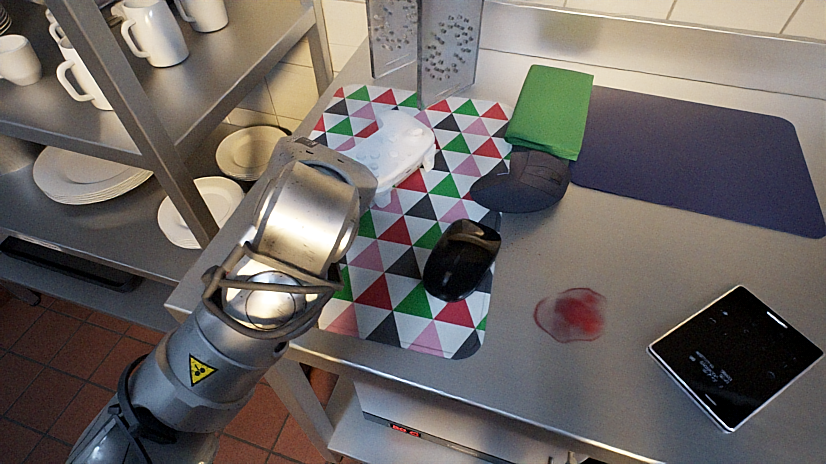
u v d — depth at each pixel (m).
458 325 0.424
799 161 0.562
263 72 0.682
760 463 0.347
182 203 0.586
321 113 0.643
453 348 0.409
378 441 0.967
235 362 0.246
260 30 0.723
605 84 0.681
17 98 0.609
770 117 0.620
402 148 0.528
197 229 0.630
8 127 0.584
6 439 1.166
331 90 0.680
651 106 0.640
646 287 0.450
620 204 0.522
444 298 0.426
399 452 0.952
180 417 0.243
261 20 0.745
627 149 0.581
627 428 0.364
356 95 0.668
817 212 0.508
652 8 0.648
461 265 0.441
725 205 0.516
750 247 0.480
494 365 0.400
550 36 0.702
